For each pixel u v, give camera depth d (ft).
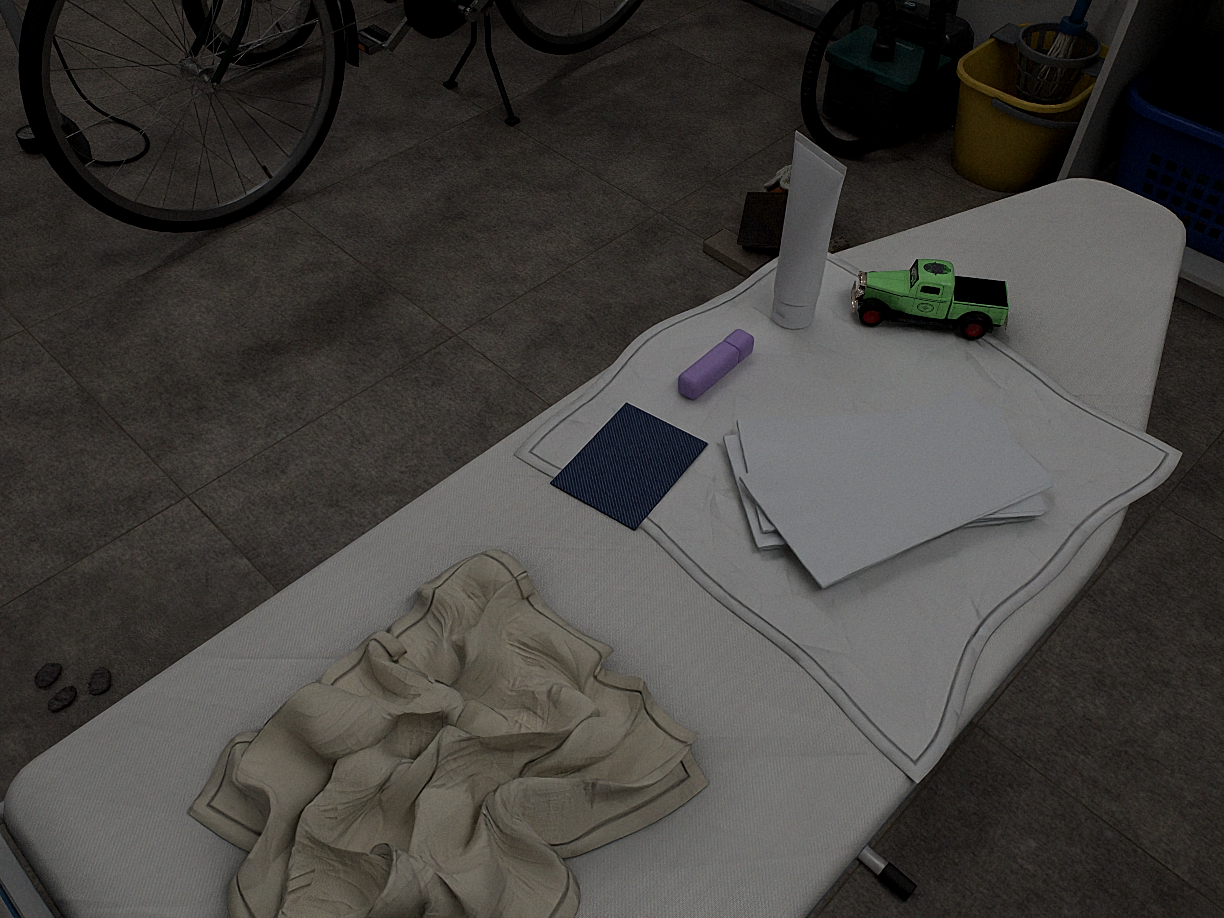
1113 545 6.054
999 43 8.379
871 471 2.485
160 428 6.529
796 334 2.892
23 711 5.251
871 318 2.884
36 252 7.653
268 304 7.325
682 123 8.987
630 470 2.543
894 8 8.128
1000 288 2.894
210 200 8.120
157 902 1.866
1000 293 2.896
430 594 2.215
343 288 7.456
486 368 6.939
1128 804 5.031
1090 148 7.508
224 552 5.911
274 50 9.564
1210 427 6.693
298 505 6.142
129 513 6.082
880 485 2.458
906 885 4.669
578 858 1.927
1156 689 5.443
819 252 2.700
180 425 6.549
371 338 7.113
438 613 2.216
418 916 1.817
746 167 8.560
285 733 1.980
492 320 7.259
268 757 1.965
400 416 6.634
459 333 7.168
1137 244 3.188
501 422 6.615
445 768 1.934
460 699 2.020
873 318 2.893
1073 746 5.222
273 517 6.080
